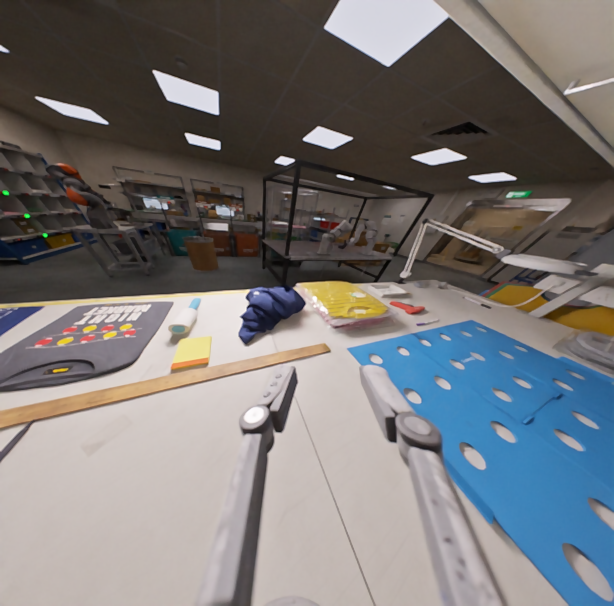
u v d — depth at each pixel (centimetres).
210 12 100.0
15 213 226.8
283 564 17.7
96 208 179.6
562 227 337.2
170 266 276.3
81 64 154.3
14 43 139.5
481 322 71.7
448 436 29.9
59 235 278.3
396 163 308.9
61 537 17.8
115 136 342.7
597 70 17.1
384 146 246.7
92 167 393.7
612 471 27.8
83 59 148.1
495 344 57.0
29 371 32.1
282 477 23.5
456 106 151.6
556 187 309.1
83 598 15.2
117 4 101.3
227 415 29.7
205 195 498.0
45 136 322.5
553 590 18.0
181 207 493.8
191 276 248.7
